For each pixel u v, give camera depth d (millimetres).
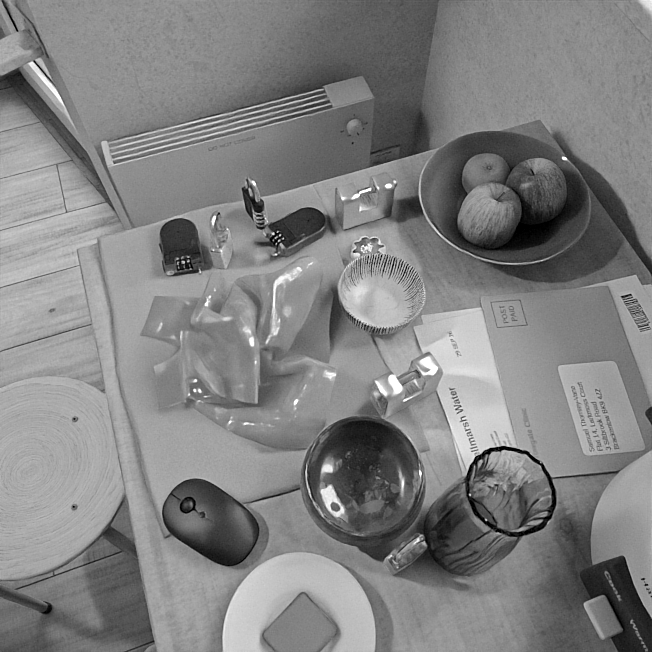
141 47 1053
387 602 618
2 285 1661
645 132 776
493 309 768
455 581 626
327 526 590
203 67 1127
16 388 1038
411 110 1407
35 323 1607
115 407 715
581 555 638
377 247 803
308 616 595
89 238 1733
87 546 921
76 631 1270
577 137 907
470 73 1149
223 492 649
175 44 1070
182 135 1158
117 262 805
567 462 678
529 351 741
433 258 811
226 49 1112
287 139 1216
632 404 709
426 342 750
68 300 1639
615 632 537
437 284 792
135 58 1067
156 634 605
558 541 644
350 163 1340
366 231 832
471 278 796
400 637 603
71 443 993
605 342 746
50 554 914
